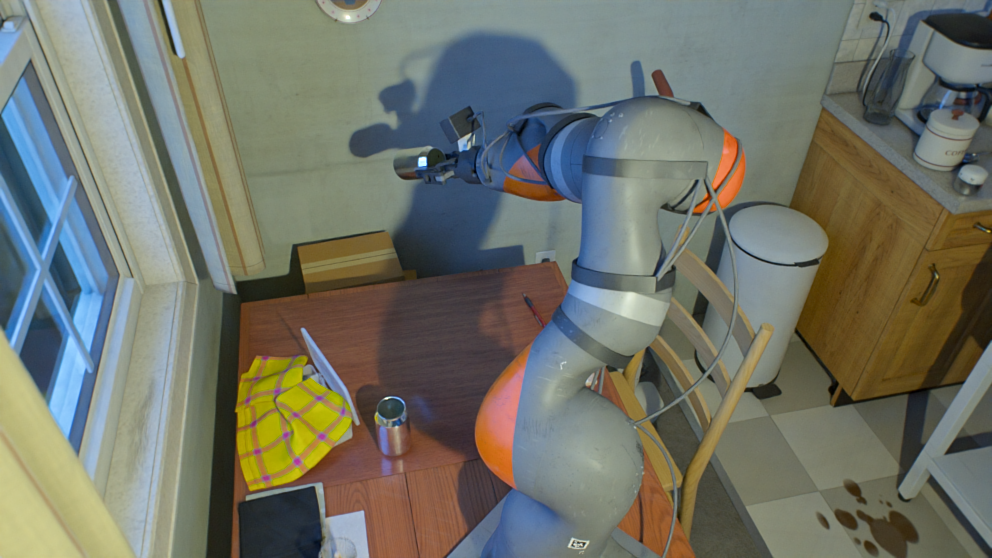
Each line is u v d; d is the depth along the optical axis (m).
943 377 2.503
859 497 2.310
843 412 2.569
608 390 1.626
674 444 2.448
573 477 0.962
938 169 2.030
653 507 1.407
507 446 1.000
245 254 1.588
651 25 2.094
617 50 2.118
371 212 2.273
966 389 1.994
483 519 1.365
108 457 1.208
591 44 2.087
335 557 1.315
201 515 1.481
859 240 2.328
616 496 0.979
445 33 1.969
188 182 1.410
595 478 0.961
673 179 0.940
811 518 2.252
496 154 1.361
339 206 2.232
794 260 2.243
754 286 2.338
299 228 2.249
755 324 2.422
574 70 2.126
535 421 0.983
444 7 1.925
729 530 2.214
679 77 2.223
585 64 2.123
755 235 2.302
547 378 0.992
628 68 2.163
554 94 2.161
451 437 1.518
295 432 1.448
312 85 1.975
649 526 1.377
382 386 1.618
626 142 0.923
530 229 2.460
